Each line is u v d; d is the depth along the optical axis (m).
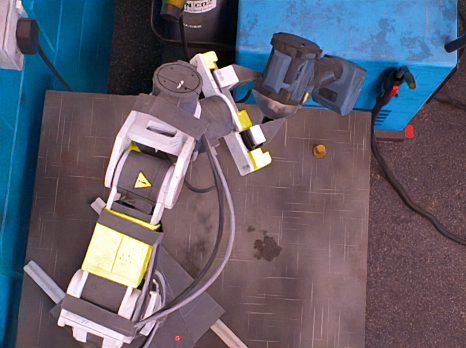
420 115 2.336
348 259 1.390
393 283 2.233
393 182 2.247
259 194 1.410
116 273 0.925
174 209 1.400
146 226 0.921
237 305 1.369
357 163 1.426
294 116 1.441
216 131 1.003
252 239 1.393
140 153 0.929
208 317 1.337
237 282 1.377
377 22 1.686
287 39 1.035
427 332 2.207
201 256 1.385
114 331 0.930
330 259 1.389
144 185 0.910
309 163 1.423
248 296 1.372
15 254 1.428
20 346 1.346
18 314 1.477
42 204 1.396
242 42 1.669
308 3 1.691
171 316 1.327
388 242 2.256
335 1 1.693
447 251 2.255
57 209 1.395
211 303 1.342
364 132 1.438
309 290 1.377
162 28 2.371
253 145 1.033
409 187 2.291
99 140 1.423
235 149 1.030
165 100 0.903
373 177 2.294
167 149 0.917
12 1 1.139
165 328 1.323
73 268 1.375
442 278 2.239
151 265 0.917
